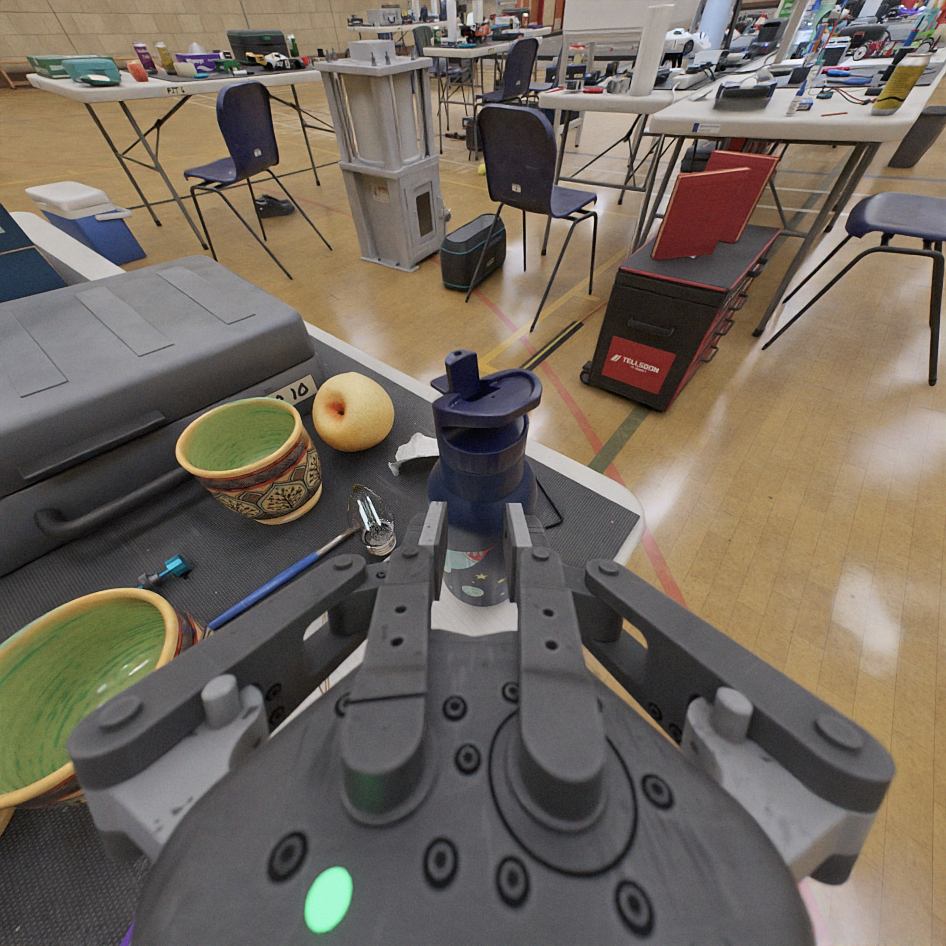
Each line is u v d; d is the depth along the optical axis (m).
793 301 2.039
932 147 3.515
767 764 0.068
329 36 10.266
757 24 3.015
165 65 2.476
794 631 0.985
